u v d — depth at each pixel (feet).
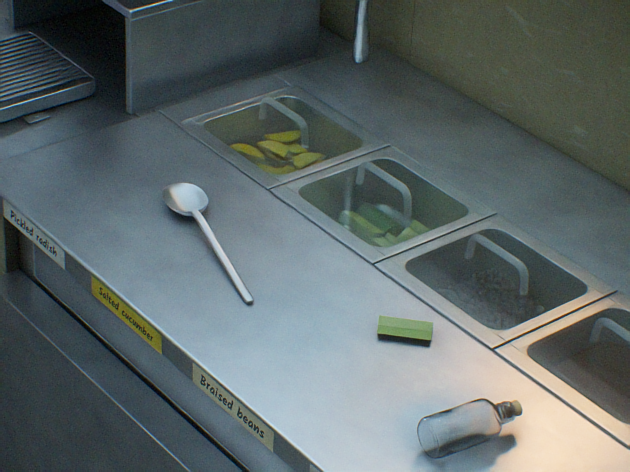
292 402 5.261
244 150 6.795
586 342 5.760
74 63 7.082
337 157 6.522
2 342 6.681
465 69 6.997
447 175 6.472
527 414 5.269
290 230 6.090
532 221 6.223
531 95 6.729
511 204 6.316
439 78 7.148
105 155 6.472
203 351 5.459
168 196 6.195
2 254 6.694
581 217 6.264
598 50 6.358
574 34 6.433
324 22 7.669
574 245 6.100
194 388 5.867
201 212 6.163
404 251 6.003
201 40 6.937
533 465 5.066
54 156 6.447
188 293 5.728
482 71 6.917
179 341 5.498
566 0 6.410
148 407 6.013
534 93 6.711
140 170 6.391
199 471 5.738
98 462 6.306
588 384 5.609
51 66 7.035
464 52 6.969
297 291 5.770
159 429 5.914
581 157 6.612
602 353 5.758
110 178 6.331
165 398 6.066
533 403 5.317
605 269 5.979
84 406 6.249
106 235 6.003
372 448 5.095
